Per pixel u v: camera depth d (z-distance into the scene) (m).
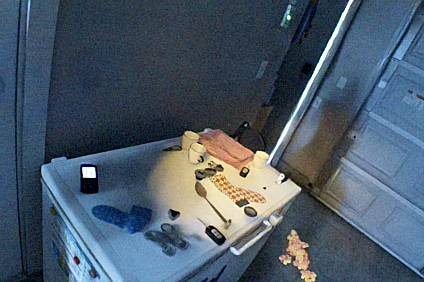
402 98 2.303
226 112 1.638
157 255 0.684
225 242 0.805
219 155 1.191
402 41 2.224
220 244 0.782
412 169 2.341
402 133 2.312
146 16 0.890
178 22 1.002
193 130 1.495
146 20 0.899
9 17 0.607
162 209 0.830
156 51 1.010
